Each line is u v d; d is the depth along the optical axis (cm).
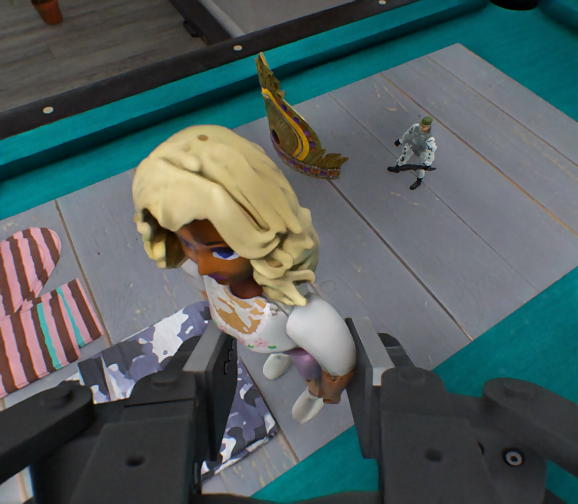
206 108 62.1
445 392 7.5
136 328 42.2
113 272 45.9
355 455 35.8
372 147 57.5
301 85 65.5
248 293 9.2
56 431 6.8
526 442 6.6
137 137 58.4
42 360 39.8
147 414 6.9
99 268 46.2
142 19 219.9
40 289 44.4
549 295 44.8
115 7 227.0
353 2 73.2
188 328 40.1
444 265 46.8
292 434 36.7
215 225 6.2
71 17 220.7
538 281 45.7
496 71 68.2
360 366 9.5
